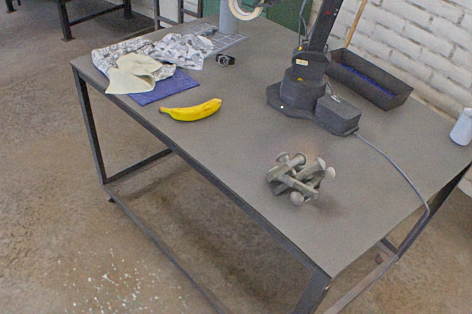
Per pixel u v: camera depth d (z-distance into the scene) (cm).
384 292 153.7
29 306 149.1
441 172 90.8
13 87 229.4
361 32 171.7
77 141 198.4
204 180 183.2
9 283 154.3
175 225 169.3
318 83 94.7
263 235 167.1
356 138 95.9
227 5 114.9
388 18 155.5
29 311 148.1
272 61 115.3
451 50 143.7
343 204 83.6
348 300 142.6
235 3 101.5
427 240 168.0
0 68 244.2
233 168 88.5
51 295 151.6
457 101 157.7
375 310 149.6
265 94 104.8
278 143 93.5
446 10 132.4
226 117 98.6
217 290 153.3
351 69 113.2
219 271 157.7
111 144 196.7
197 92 104.6
